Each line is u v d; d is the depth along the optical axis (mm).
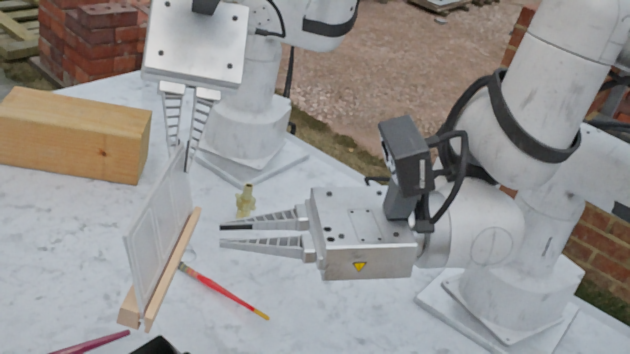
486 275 838
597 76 551
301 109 3161
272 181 1066
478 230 606
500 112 580
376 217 615
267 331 779
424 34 4631
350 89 3505
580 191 751
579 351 868
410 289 904
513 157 575
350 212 619
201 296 806
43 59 2874
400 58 4093
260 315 779
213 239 906
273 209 998
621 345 898
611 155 725
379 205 632
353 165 2783
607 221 2317
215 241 903
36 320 720
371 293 879
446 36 4703
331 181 1105
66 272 792
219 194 1002
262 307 812
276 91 3255
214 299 806
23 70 2901
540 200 782
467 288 874
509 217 611
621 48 553
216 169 1044
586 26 531
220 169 1041
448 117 660
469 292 869
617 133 2208
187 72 632
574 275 864
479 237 606
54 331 712
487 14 5481
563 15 539
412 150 553
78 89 1192
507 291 822
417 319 854
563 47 541
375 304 862
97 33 2542
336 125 3098
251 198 942
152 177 1003
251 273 862
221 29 651
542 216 786
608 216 2309
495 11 5621
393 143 569
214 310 790
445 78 3935
